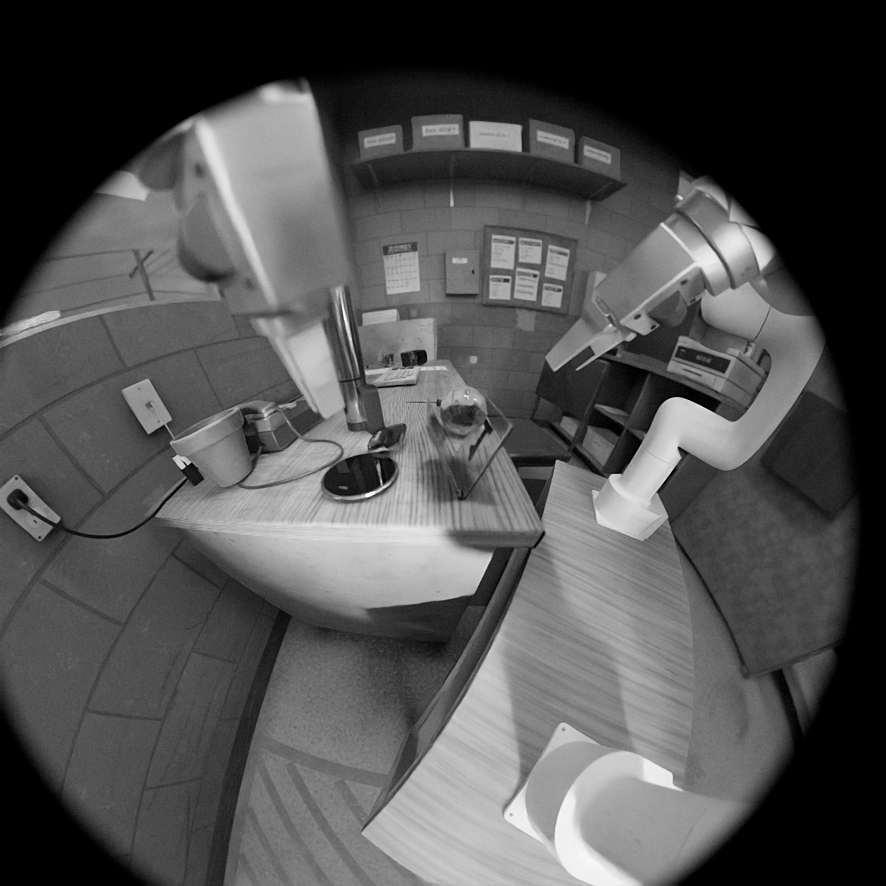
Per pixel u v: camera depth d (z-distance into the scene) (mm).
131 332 167
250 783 347
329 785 388
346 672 668
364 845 250
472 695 201
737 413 329
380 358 1156
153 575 299
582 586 276
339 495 210
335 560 288
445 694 495
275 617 728
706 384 409
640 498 291
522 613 264
